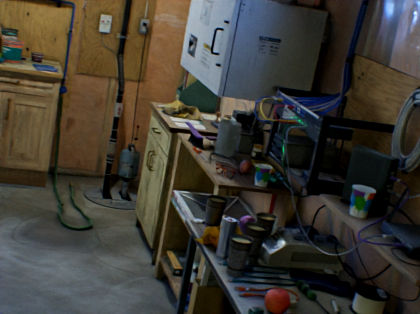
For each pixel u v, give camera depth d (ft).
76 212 17.376
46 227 16.191
